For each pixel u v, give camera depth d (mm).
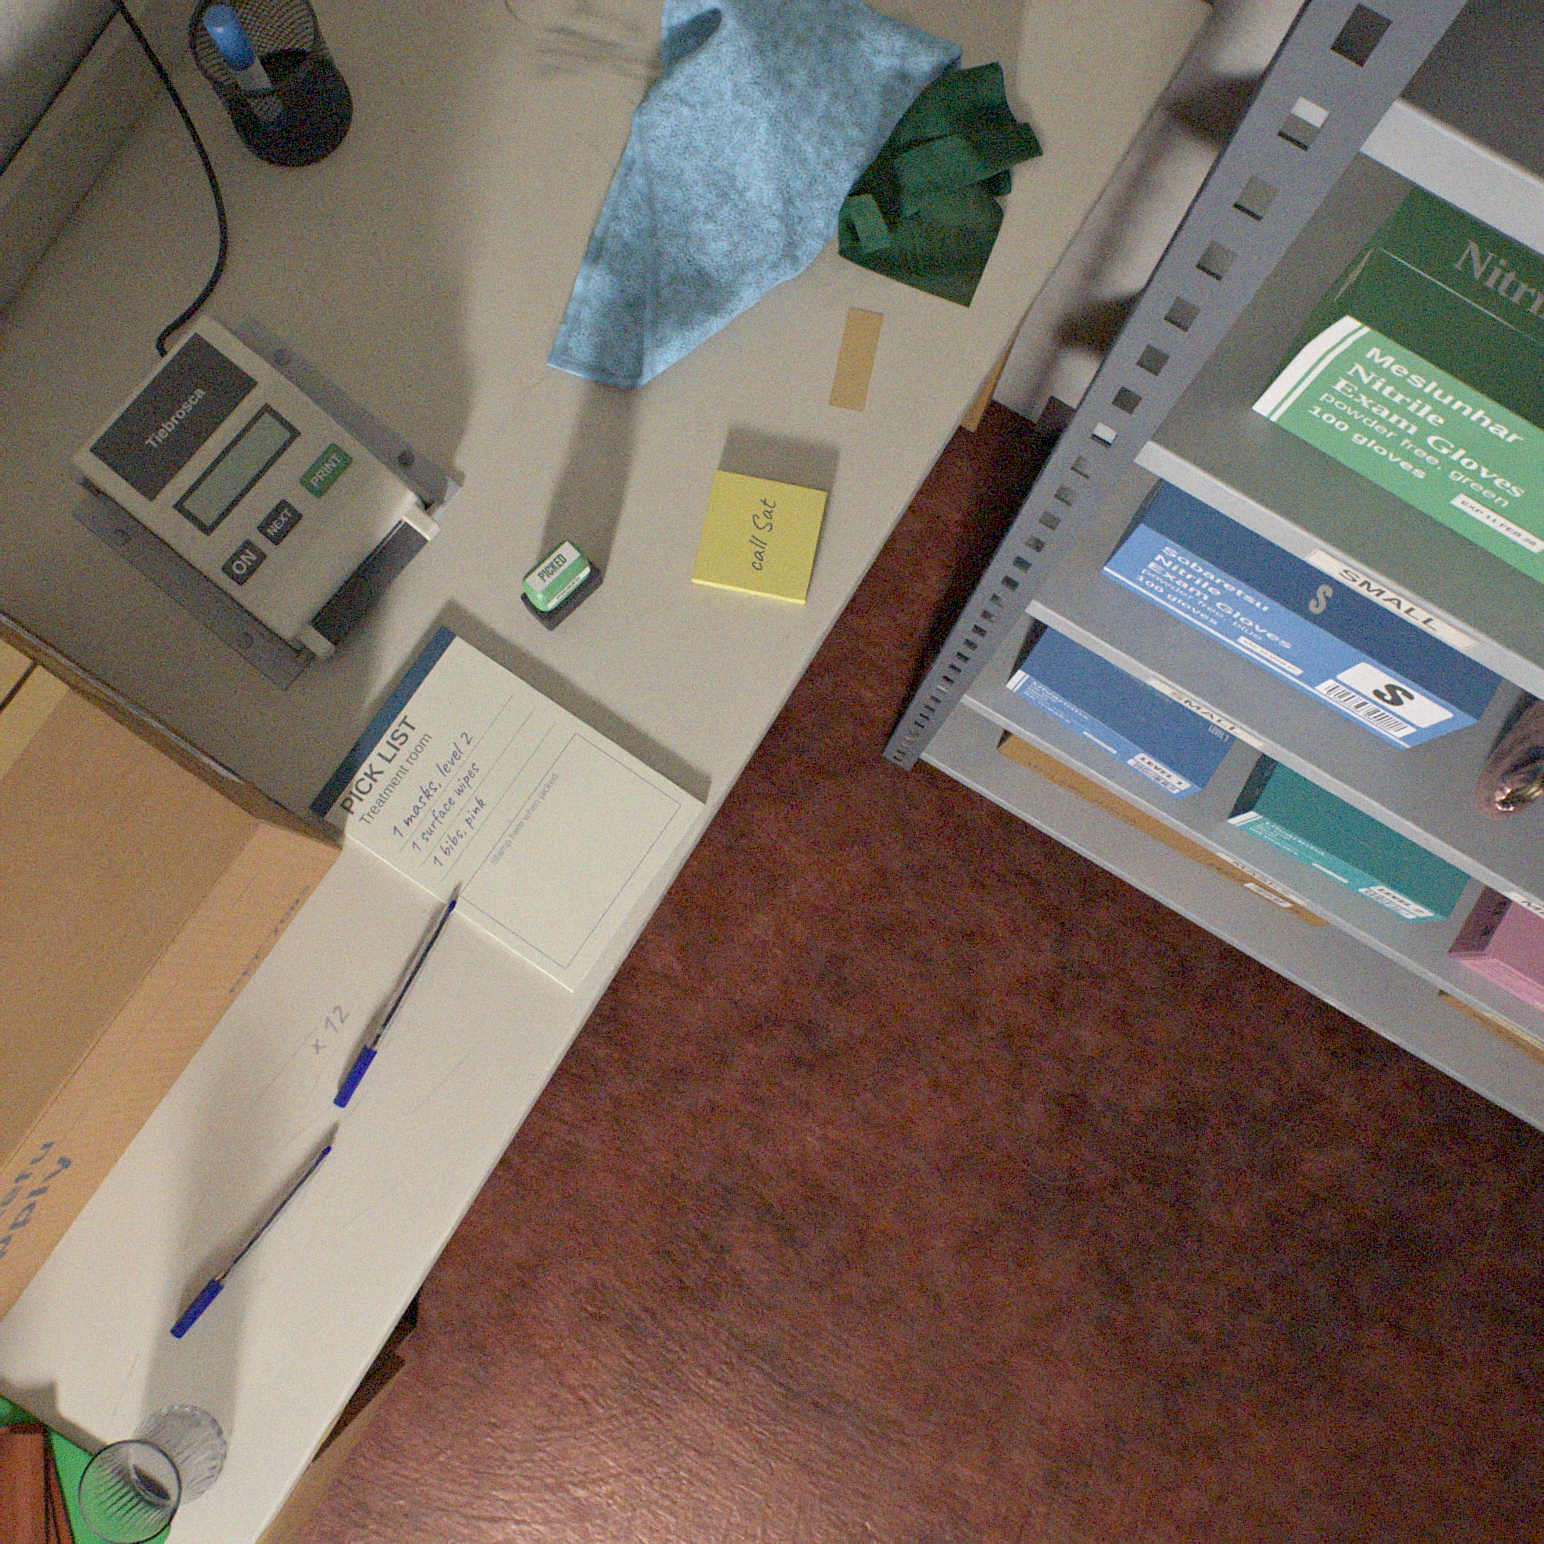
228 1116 1099
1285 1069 1993
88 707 928
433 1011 1107
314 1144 1097
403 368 1158
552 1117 1985
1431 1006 1873
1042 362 1918
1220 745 1454
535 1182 1976
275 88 1078
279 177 1174
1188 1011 2001
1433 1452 1942
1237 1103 1988
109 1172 1091
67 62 1103
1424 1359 1954
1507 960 1433
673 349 1138
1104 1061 1994
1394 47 489
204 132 1178
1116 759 1531
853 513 1147
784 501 1137
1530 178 514
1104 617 1169
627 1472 1938
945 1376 1951
